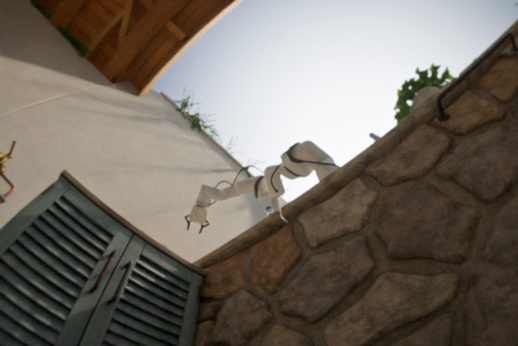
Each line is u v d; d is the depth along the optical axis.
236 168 2.761
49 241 0.375
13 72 0.793
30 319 0.232
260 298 0.516
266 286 0.527
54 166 0.836
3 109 0.673
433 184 0.394
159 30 1.778
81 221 0.476
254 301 0.506
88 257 0.439
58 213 0.432
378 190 0.507
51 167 0.818
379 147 0.565
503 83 0.343
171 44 1.824
